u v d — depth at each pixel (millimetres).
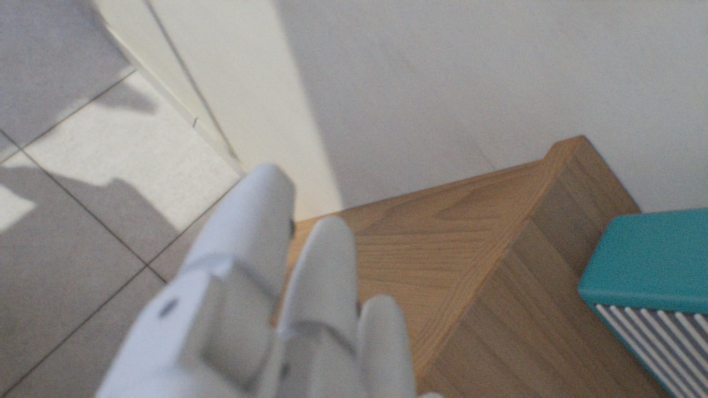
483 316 302
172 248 1049
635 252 307
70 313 948
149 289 1017
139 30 889
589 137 374
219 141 1056
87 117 1013
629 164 367
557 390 320
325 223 96
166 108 1087
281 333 73
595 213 363
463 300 304
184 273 61
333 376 65
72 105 1003
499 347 304
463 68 411
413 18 407
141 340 50
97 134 1016
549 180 350
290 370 64
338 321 74
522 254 324
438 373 281
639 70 309
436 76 441
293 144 790
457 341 290
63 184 975
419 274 414
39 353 917
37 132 968
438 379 280
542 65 355
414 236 494
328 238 91
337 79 557
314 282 79
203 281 53
